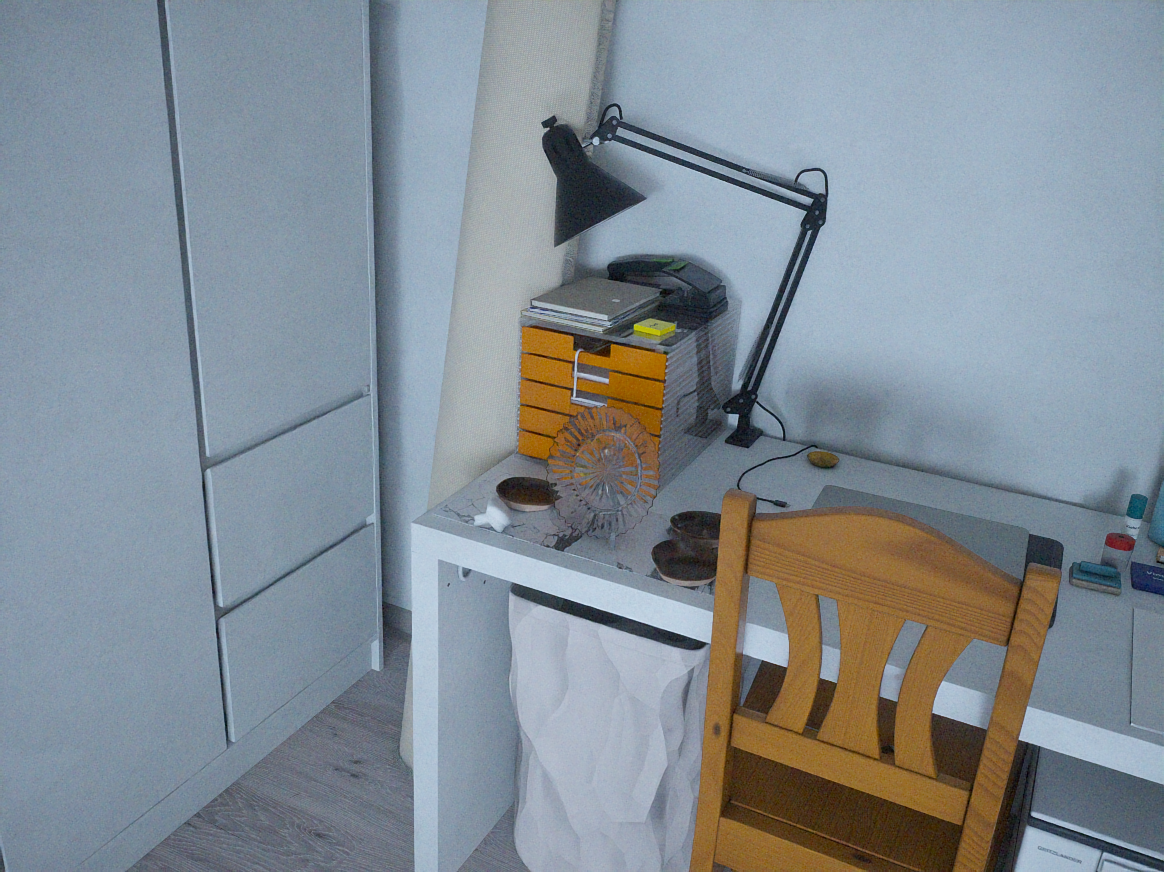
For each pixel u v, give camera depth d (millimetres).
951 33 1677
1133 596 1530
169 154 1611
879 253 1837
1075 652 1385
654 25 1884
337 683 2375
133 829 1860
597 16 1768
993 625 1160
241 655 2023
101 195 1518
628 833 1801
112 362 1600
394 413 2446
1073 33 1603
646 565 1535
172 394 1722
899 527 1162
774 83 1824
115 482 1655
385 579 2634
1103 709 1273
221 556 1912
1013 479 1860
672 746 1708
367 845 1983
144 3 1513
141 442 1685
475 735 1881
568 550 1563
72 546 1607
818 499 1674
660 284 1988
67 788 1704
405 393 2412
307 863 1934
